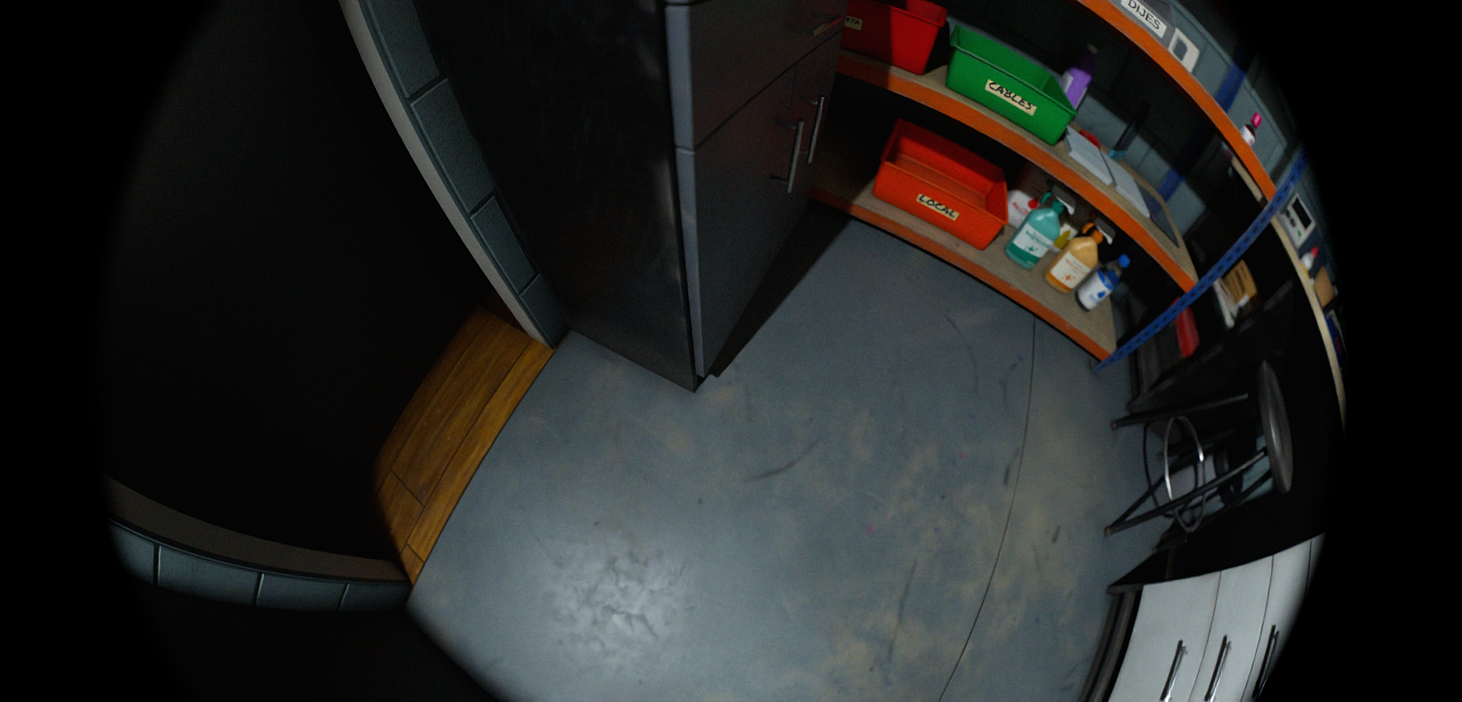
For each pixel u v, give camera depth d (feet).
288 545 1.094
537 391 2.576
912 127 2.966
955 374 2.648
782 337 2.761
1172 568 1.537
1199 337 1.915
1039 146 1.668
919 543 2.149
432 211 1.682
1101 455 2.318
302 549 1.190
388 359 2.189
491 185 1.552
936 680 1.738
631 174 1.138
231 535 0.689
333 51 0.725
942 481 2.315
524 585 2.027
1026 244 2.530
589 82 0.870
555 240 1.748
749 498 2.298
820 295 2.919
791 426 2.489
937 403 2.551
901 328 2.807
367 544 1.889
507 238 1.828
